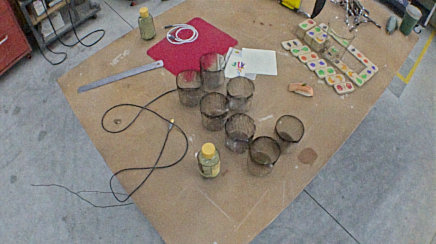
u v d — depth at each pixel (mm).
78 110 945
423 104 1978
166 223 764
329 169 1702
